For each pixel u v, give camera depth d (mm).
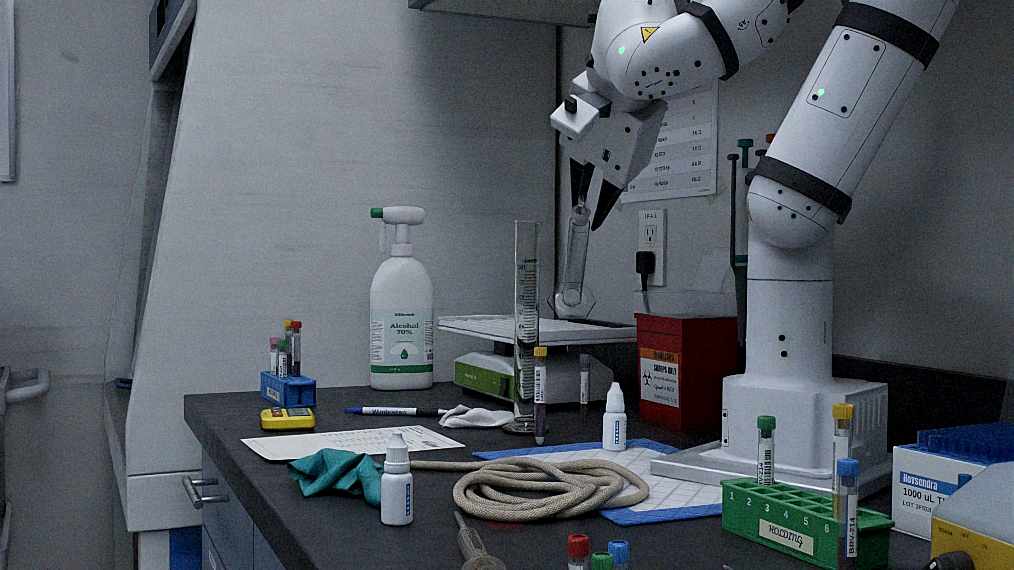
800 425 902
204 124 1551
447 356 1726
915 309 1055
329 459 900
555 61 1787
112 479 2485
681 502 864
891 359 1086
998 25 958
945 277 1018
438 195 1709
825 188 830
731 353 1240
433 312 1713
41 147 2393
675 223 1468
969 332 992
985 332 975
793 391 905
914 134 1054
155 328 1534
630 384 1514
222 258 1570
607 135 1072
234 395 1470
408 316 1527
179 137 1537
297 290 1619
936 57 1026
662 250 1489
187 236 1548
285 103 1600
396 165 1677
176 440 1553
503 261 1761
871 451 937
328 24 1622
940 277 1024
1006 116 951
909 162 1060
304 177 1616
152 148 2421
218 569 1332
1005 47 951
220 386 1576
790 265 933
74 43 2413
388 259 1678
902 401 1037
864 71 818
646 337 1271
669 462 954
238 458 1036
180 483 1558
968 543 582
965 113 994
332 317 1643
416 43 1683
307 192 1619
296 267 1617
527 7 1559
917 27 808
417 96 1687
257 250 1591
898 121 1074
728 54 920
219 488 1316
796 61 1222
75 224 2429
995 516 576
